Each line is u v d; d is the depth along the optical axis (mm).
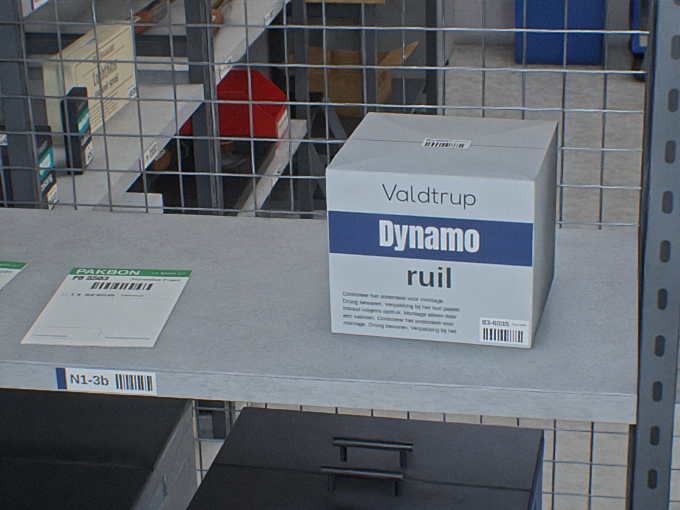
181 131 4087
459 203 1636
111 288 1857
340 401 1641
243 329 1746
